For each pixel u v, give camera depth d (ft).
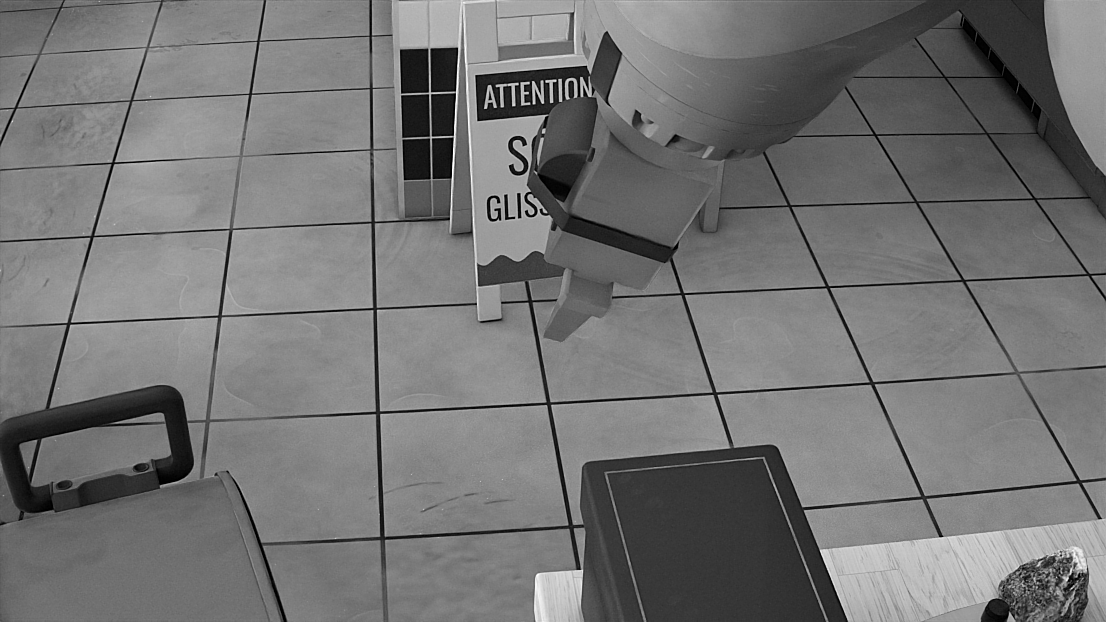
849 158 10.270
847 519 7.178
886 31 1.367
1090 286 9.039
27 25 11.721
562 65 7.952
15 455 3.864
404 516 7.074
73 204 9.345
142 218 9.229
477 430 7.640
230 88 10.797
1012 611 2.841
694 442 7.633
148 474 4.060
